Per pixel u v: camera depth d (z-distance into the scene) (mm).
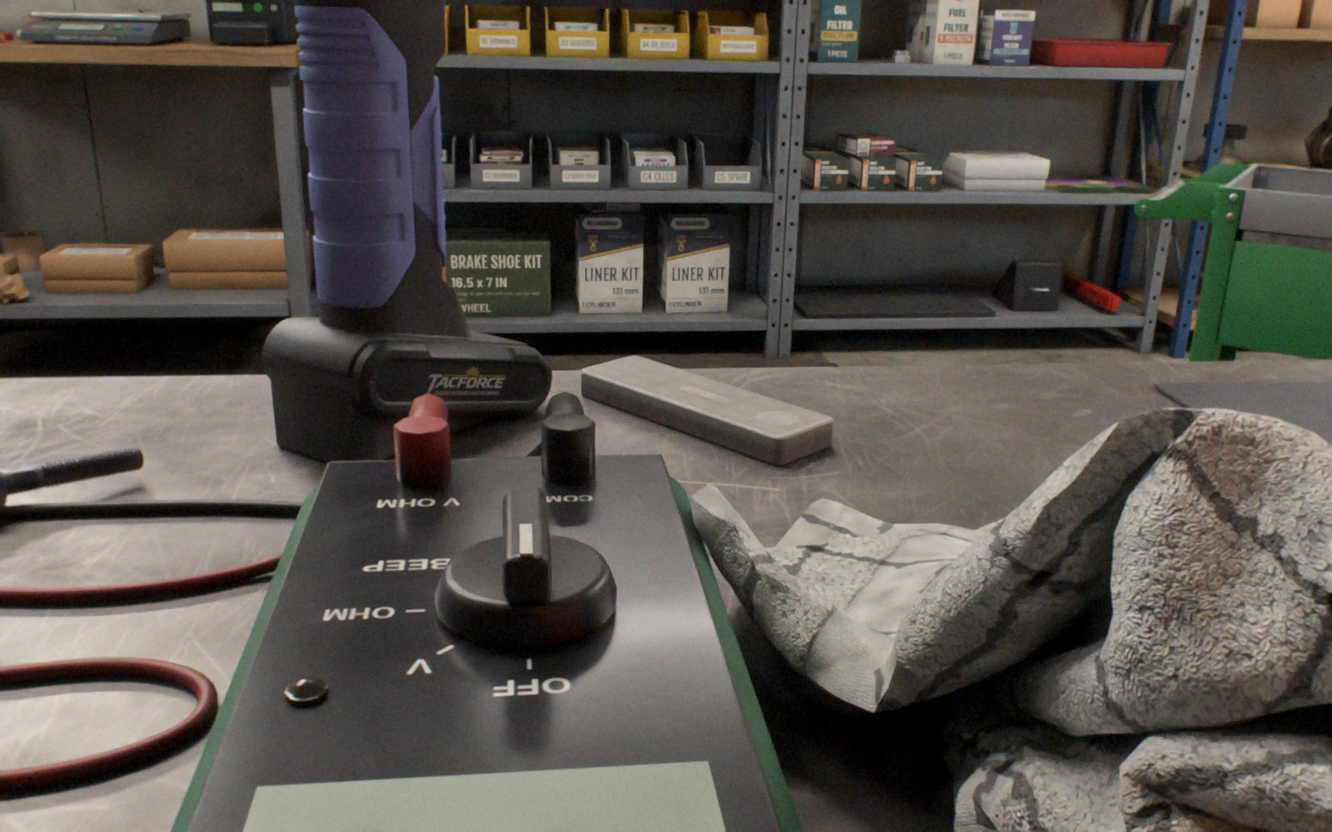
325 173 364
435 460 260
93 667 264
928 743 251
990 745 225
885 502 369
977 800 206
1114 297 3738
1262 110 3980
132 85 3509
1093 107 3902
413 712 181
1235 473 181
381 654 197
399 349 373
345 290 374
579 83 3669
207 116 3565
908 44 3633
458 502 255
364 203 365
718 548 253
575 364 3522
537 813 159
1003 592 205
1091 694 194
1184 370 509
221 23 3009
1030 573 202
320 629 204
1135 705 184
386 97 360
